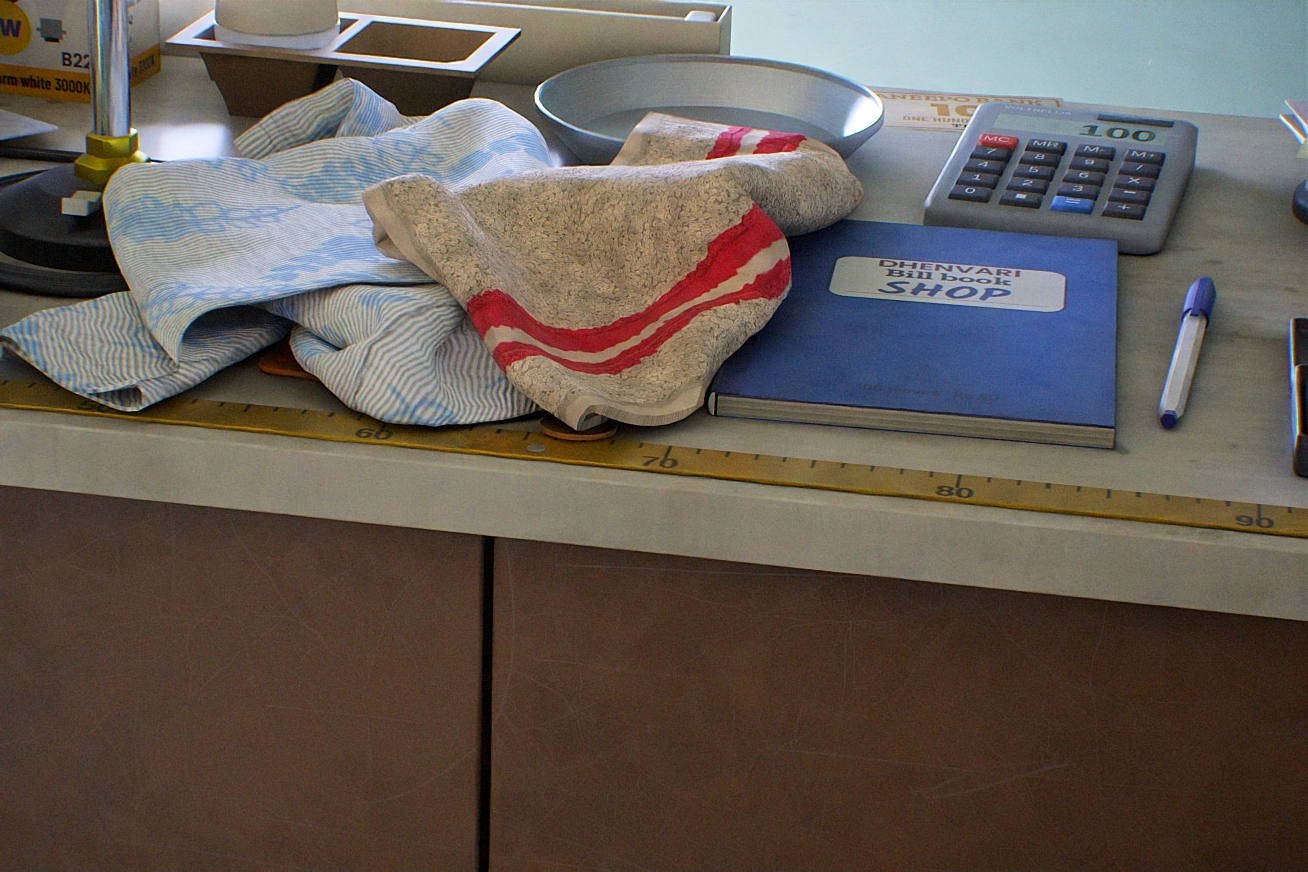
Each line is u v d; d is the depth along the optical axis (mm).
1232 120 1489
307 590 1105
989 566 1040
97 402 1099
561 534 1063
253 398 1112
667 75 1467
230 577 1109
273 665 1118
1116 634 1057
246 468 1075
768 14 1779
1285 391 1154
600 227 1179
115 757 1144
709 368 1115
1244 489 1065
